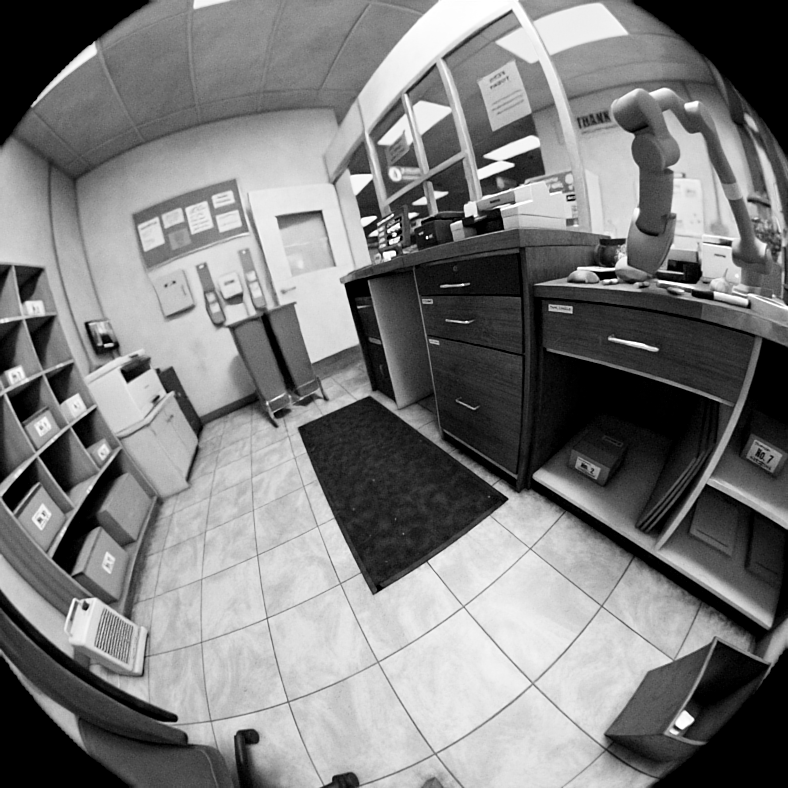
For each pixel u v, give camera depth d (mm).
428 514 972
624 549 595
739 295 247
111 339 1539
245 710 379
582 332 531
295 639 605
